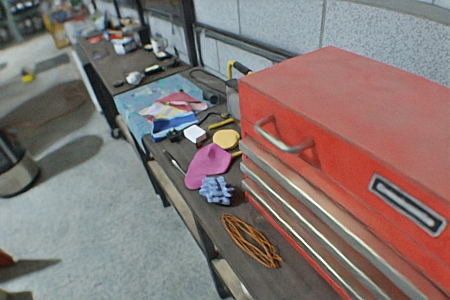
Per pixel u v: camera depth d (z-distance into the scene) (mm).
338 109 378
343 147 340
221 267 1050
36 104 3645
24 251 1737
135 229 1802
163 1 1607
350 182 356
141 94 1304
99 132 2814
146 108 1172
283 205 503
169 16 1637
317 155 393
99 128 2877
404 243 312
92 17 3458
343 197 382
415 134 318
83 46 2263
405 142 309
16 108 3659
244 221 674
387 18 575
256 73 500
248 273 571
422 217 274
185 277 1508
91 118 3077
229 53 1264
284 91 435
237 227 663
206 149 910
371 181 321
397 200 297
